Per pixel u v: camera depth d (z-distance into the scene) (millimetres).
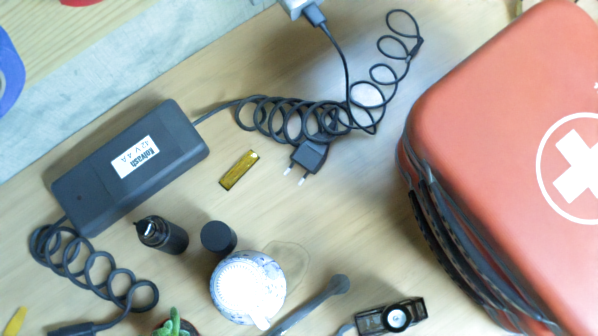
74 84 639
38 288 701
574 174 467
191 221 712
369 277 698
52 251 702
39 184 722
